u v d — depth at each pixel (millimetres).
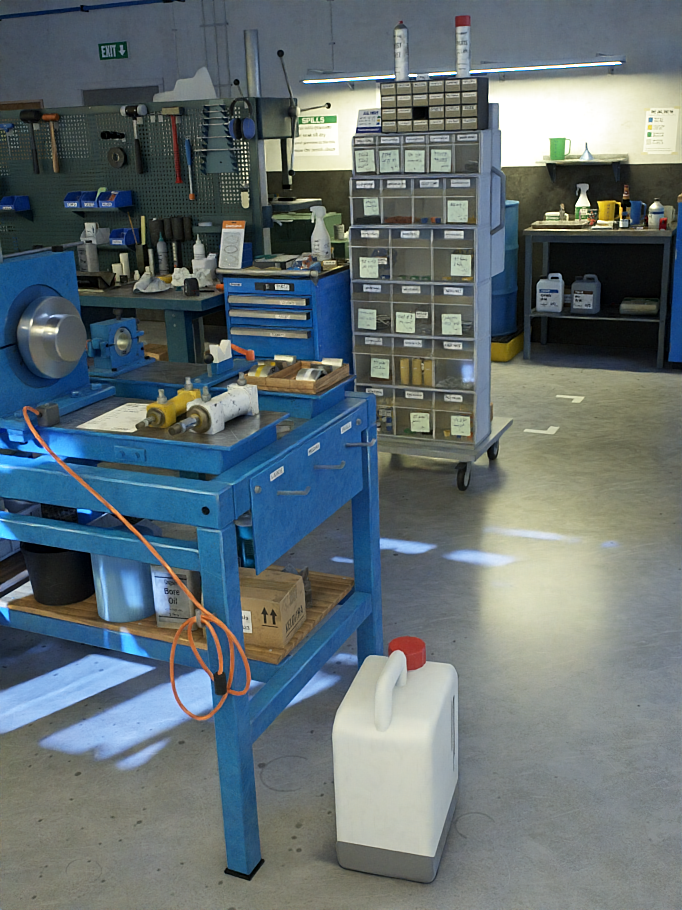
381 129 4330
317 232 4754
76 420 2259
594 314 6798
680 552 3813
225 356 2600
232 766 2147
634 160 6832
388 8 7220
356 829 2187
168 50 8058
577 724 2756
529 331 6924
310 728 2786
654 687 2920
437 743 2134
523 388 6237
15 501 3156
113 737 2781
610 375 6468
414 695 2193
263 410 2481
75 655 3230
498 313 6992
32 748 2745
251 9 7658
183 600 2525
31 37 8565
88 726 2837
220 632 2046
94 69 8399
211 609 2038
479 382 4472
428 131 4247
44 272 2298
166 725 2827
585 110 6867
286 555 3926
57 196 5421
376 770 2122
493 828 2364
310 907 2146
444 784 2248
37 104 8729
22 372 2271
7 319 2212
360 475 2570
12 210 5390
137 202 5217
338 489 2452
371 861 2202
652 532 4006
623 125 6794
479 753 2647
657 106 6670
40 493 2142
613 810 2409
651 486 4504
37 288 2289
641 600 3448
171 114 4926
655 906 2111
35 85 8695
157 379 2609
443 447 4548
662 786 2488
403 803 2129
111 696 2985
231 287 4506
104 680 3074
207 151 4951
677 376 6378
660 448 5013
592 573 3667
